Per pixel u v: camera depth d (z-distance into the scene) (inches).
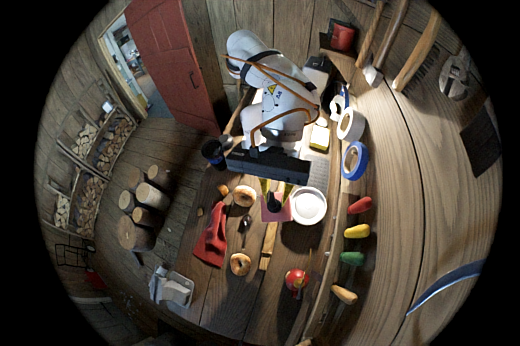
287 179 8.27
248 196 24.06
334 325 8.21
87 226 41.35
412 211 6.28
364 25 11.97
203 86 43.23
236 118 33.53
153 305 37.17
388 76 9.81
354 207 12.15
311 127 32.30
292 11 22.29
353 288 9.26
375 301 5.87
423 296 2.13
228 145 28.35
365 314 5.87
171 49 30.18
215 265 20.82
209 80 50.91
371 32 9.01
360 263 8.63
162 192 56.99
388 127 10.63
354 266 10.90
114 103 61.46
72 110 24.79
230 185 26.92
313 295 16.10
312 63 28.05
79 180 42.66
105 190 61.29
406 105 7.67
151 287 14.20
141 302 36.19
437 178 4.56
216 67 44.67
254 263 21.45
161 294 13.97
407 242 5.84
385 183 10.30
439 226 3.68
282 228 23.84
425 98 5.28
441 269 2.38
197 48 36.64
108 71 38.53
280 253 22.13
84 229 38.33
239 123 32.85
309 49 32.52
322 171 27.80
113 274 39.30
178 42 27.25
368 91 14.98
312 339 10.15
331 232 20.03
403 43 5.75
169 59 33.96
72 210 34.05
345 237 12.89
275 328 15.97
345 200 14.44
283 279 20.24
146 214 44.69
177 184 63.81
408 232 6.08
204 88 44.19
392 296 4.73
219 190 26.54
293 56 36.20
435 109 4.49
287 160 8.47
